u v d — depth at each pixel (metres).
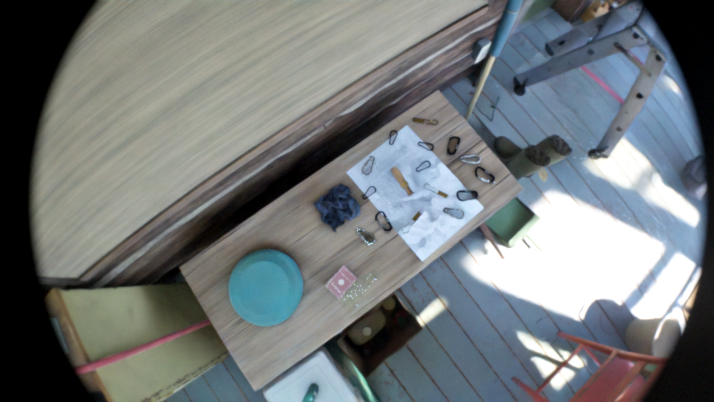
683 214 1.603
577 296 1.512
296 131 1.024
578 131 1.710
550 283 1.528
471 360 1.451
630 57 1.101
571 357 1.248
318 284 0.991
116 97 0.426
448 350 1.463
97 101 0.406
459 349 1.463
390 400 1.413
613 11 1.295
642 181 1.647
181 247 1.165
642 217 1.600
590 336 1.467
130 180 0.602
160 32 0.391
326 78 0.761
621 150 1.687
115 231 0.706
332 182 1.064
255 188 1.182
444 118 1.116
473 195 1.054
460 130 1.106
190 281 0.992
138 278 1.124
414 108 1.124
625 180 1.647
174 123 0.560
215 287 0.988
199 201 0.994
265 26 0.508
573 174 1.654
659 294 1.504
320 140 1.207
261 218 1.037
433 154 1.086
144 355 0.901
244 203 1.303
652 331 1.254
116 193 0.602
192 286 0.988
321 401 1.100
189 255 1.376
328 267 1.003
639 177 1.652
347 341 1.290
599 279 1.529
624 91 1.777
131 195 0.642
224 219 1.307
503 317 1.494
